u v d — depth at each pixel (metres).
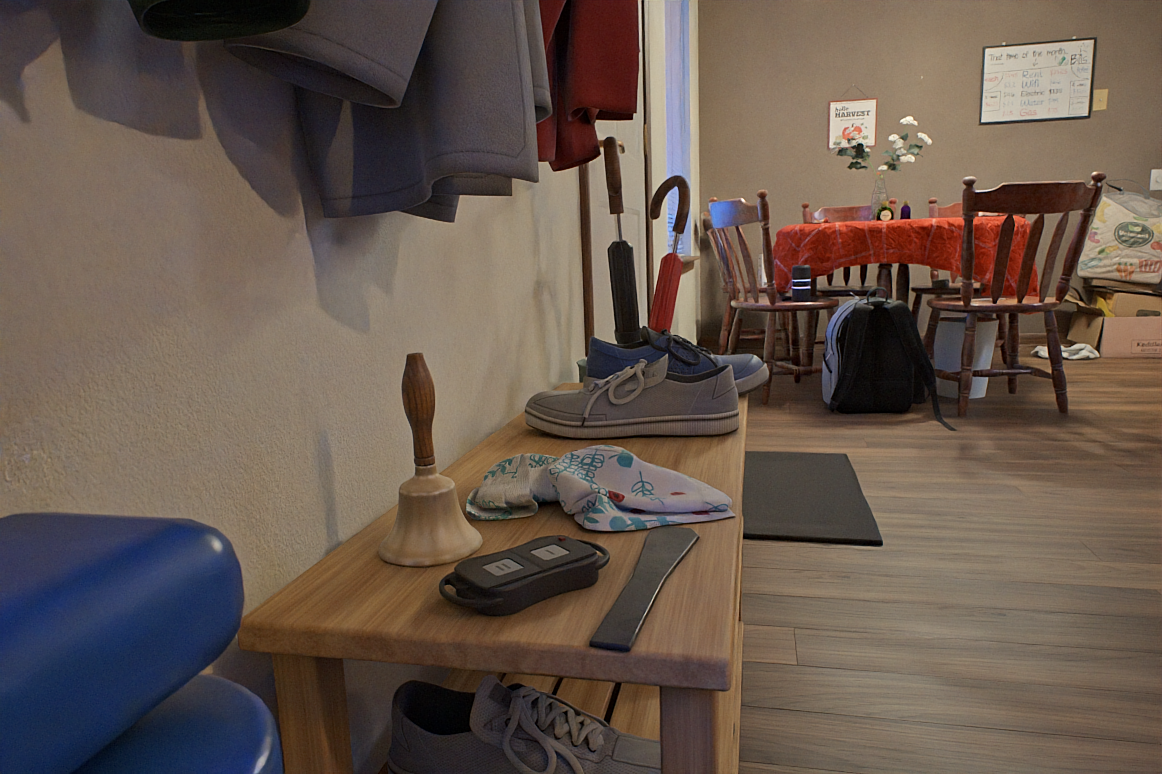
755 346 5.045
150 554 0.243
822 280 4.901
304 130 0.616
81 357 0.429
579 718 0.642
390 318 0.789
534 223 1.297
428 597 0.540
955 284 4.199
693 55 4.467
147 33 0.418
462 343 0.982
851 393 3.075
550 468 0.713
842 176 4.767
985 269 3.166
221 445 0.541
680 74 4.133
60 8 0.416
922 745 1.077
